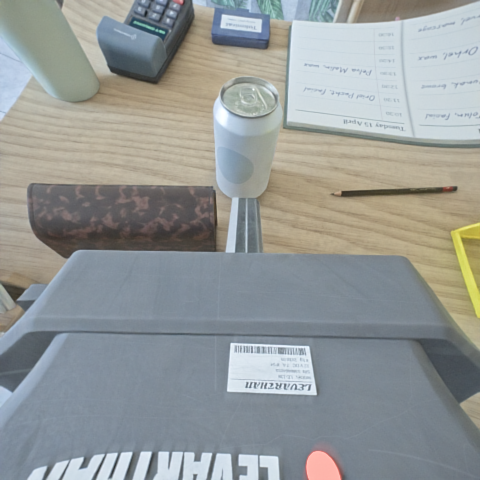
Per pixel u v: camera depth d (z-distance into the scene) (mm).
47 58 355
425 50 474
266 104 247
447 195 367
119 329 58
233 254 74
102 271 68
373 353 55
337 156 385
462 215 355
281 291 64
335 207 348
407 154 395
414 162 389
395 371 52
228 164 284
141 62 397
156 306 60
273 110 240
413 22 500
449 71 453
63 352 55
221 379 51
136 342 56
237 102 247
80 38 453
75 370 52
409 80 447
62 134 372
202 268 69
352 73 449
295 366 52
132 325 58
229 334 58
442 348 59
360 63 461
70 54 362
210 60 460
